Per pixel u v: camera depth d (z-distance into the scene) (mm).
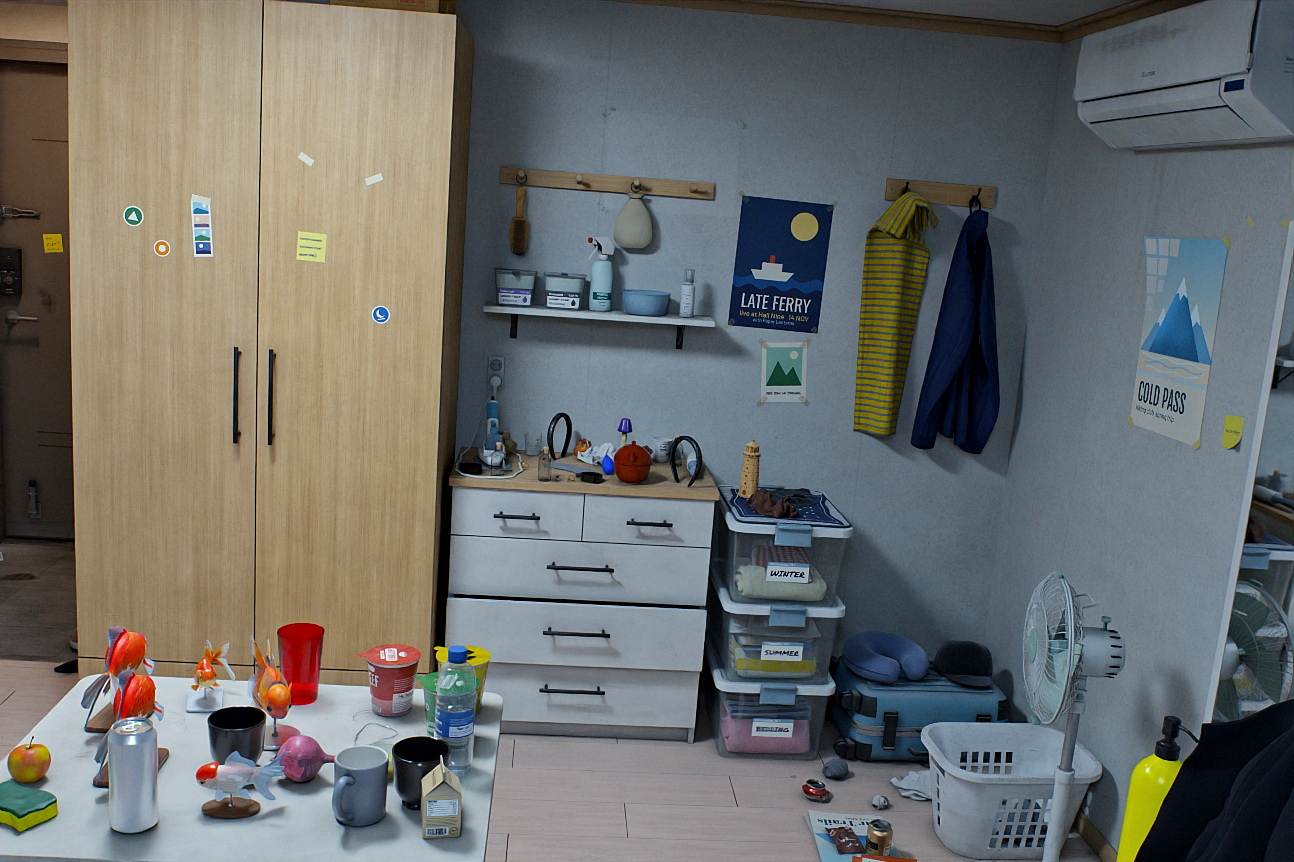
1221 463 2751
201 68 3069
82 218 3121
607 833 3154
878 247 3865
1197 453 2858
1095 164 3507
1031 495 3839
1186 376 2926
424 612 3398
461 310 3825
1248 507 2421
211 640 3371
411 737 1855
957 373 3864
